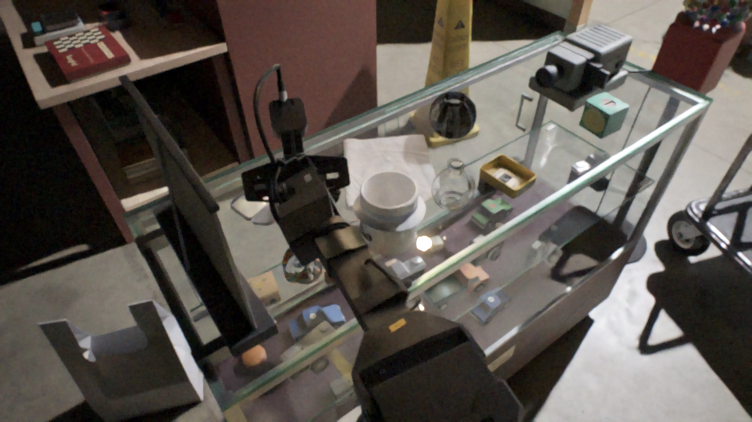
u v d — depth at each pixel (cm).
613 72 129.0
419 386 37.0
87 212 239.2
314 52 221.6
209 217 63.8
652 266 210.4
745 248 179.0
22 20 212.3
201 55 191.6
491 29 371.9
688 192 242.4
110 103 244.5
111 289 206.3
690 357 180.4
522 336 148.0
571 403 169.1
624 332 188.2
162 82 290.0
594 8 395.5
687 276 206.4
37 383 177.3
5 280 210.6
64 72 171.5
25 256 219.9
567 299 154.8
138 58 186.6
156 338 148.8
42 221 235.3
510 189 101.9
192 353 78.6
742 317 192.0
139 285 207.6
